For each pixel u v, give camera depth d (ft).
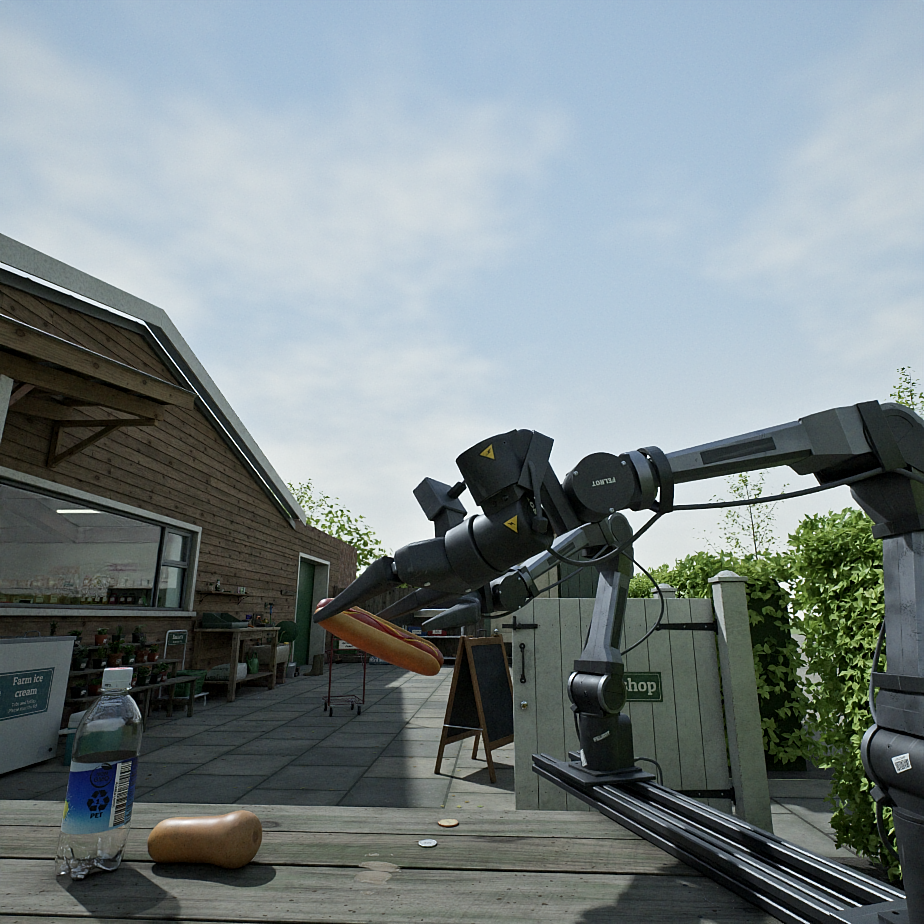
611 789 2.894
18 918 1.848
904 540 1.749
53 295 16.764
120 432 19.937
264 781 12.282
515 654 9.709
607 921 1.840
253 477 30.605
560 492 1.703
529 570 3.132
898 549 1.766
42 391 15.564
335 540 46.520
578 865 2.251
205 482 25.672
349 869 2.215
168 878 2.136
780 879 1.916
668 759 9.261
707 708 9.437
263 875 2.162
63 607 17.491
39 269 15.491
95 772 2.191
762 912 1.898
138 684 17.745
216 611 26.595
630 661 9.644
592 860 2.297
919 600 1.669
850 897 1.904
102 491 18.975
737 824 2.430
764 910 1.911
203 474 25.555
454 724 13.342
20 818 2.770
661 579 17.315
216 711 21.361
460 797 11.204
